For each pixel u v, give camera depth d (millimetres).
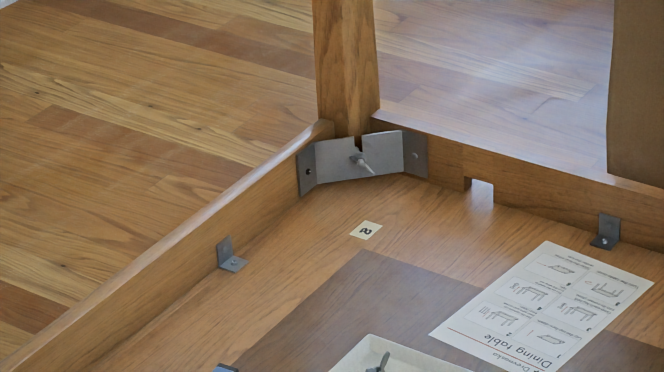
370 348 1685
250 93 2220
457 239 1852
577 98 2156
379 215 1904
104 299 1675
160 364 1689
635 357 1653
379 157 1952
